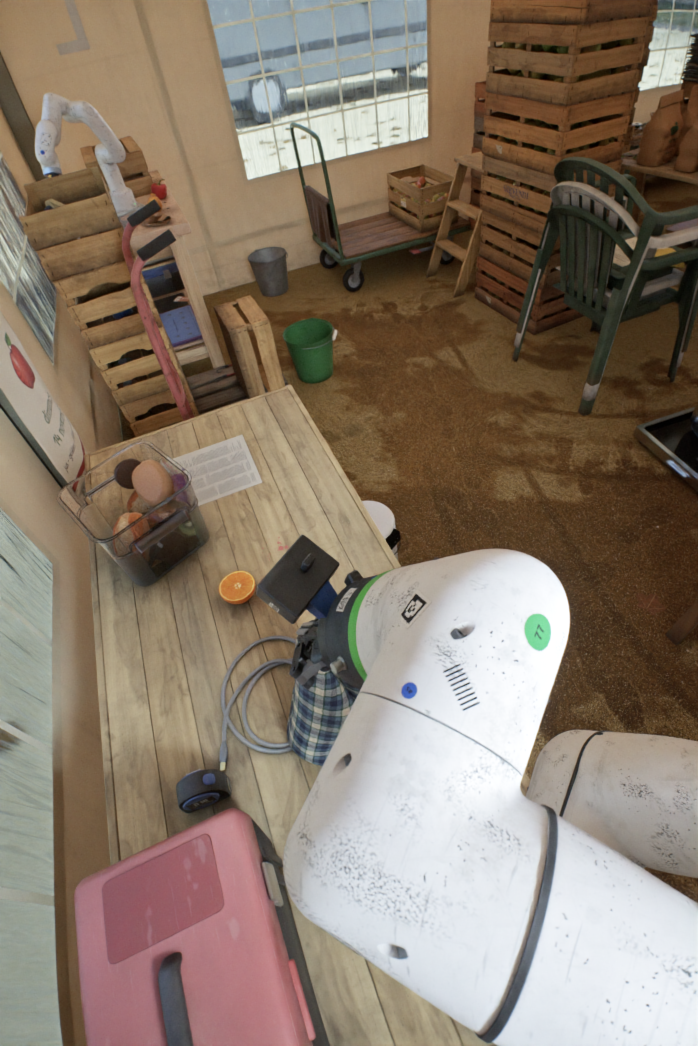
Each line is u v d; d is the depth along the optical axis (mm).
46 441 1312
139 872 556
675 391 2450
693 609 1532
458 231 3483
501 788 250
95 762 1086
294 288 3690
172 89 2917
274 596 442
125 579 1073
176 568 1078
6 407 1298
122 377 2073
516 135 2429
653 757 470
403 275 3633
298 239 3781
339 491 1176
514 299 2944
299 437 1324
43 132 2067
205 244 3555
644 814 449
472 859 221
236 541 1109
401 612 312
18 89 2651
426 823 230
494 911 210
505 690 262
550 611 286
